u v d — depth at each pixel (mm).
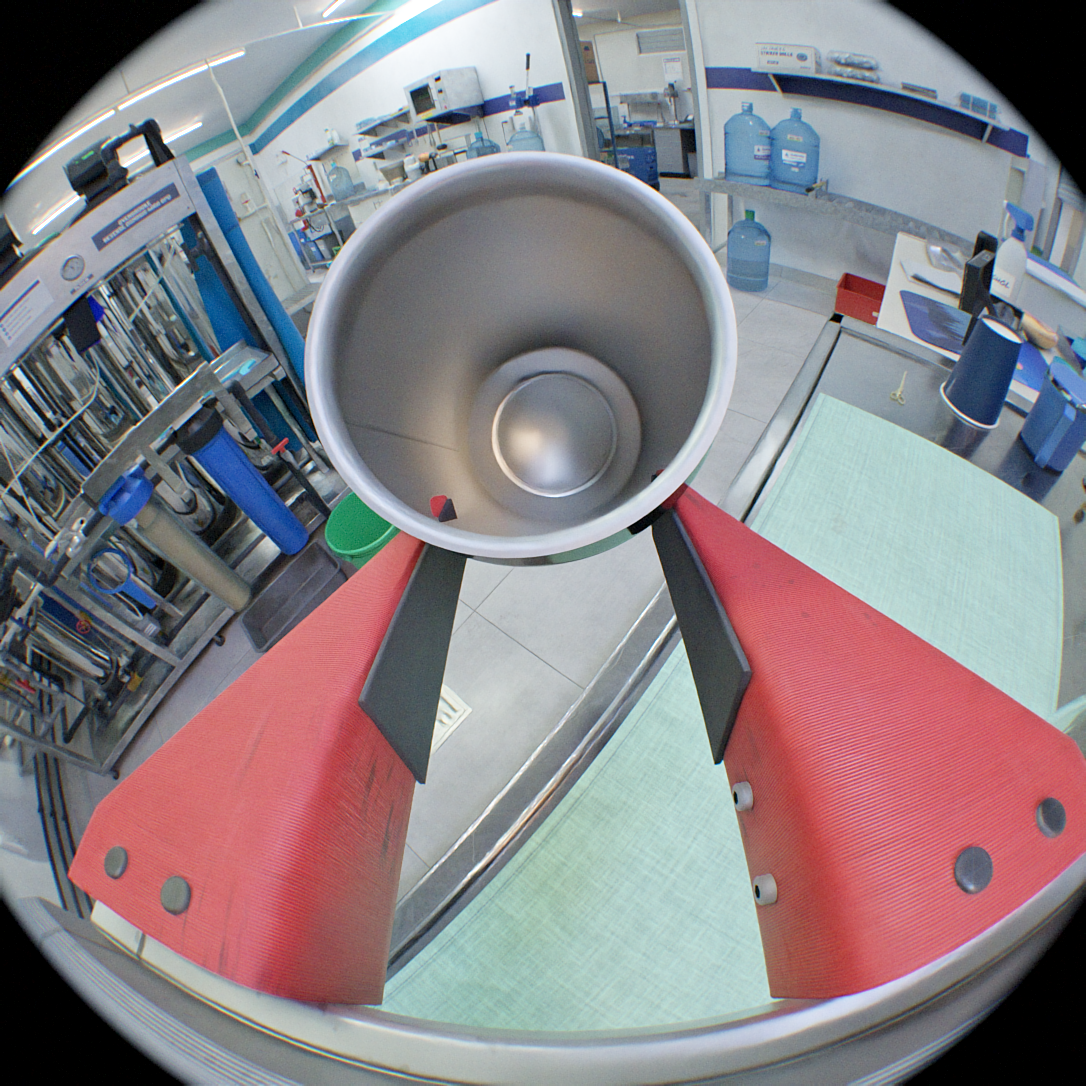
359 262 52
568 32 1553
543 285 101
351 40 2013
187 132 2589
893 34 598
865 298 1681
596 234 72
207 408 868
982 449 317
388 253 60
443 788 982
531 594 1270
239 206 2065
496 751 1020
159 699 1193
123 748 1087
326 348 53
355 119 2954
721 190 1743
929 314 503
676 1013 146
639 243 67
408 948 193
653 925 183
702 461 65
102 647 1372
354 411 75
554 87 1961
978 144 771
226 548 1533
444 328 103
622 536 66
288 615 1387
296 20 1395
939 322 486
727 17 1034
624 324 109
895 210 1412
